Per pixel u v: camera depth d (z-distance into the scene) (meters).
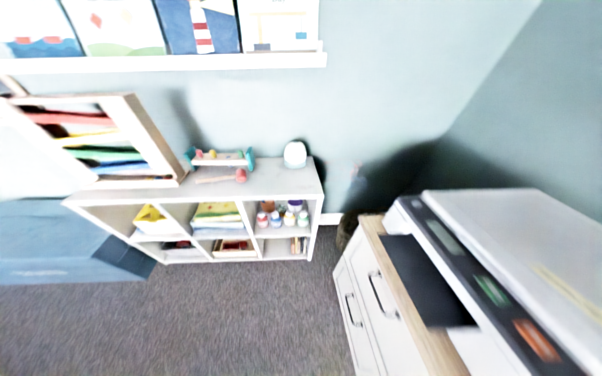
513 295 0.288
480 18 0.546
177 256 1.187
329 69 0.639
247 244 1.212
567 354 0.231
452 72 0.656
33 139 0.574
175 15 0.497
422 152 0.935
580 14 0.453
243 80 0.658
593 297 0.265
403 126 0.818
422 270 0.402
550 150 0.516
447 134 0.839
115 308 0.998
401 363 0.429
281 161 0.873
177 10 0.492
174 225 0.890
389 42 0.585
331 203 1.260
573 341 0.229
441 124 0.815
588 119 0.449
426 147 0.911
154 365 0.814
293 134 0.834
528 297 0.270
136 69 0.544
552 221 0.380
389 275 0.447
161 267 1.183
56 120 0.528
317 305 0.993
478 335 0.289
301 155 0.769
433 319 0.329
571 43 0.469
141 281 1.113
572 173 0.478
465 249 0.352
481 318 0.284
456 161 0.801
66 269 0.908
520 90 0.574
